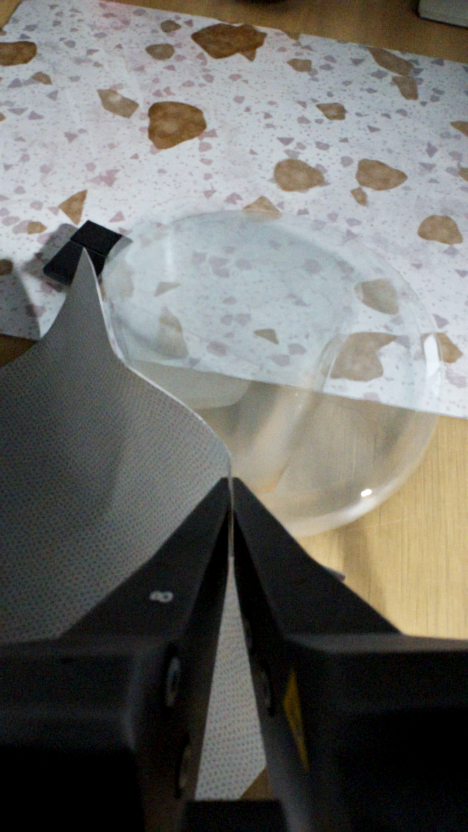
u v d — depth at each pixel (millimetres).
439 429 253
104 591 203
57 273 260
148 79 359
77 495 221
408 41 412
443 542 227
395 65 391
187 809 52
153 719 57
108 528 212
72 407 225
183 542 94
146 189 309
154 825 59
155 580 83
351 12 426
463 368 268
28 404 241
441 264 300
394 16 429
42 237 287
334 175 328
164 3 411
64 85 350
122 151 323
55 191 303
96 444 214
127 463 201
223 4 417
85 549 211
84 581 206
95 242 271
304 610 75
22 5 392
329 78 376
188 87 359
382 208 317
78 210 298
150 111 343
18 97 341
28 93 343
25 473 224
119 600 78
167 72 365
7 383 244
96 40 377
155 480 187
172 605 77
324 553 221
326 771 50
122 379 178
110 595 79
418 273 295
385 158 339
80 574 207
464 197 328
